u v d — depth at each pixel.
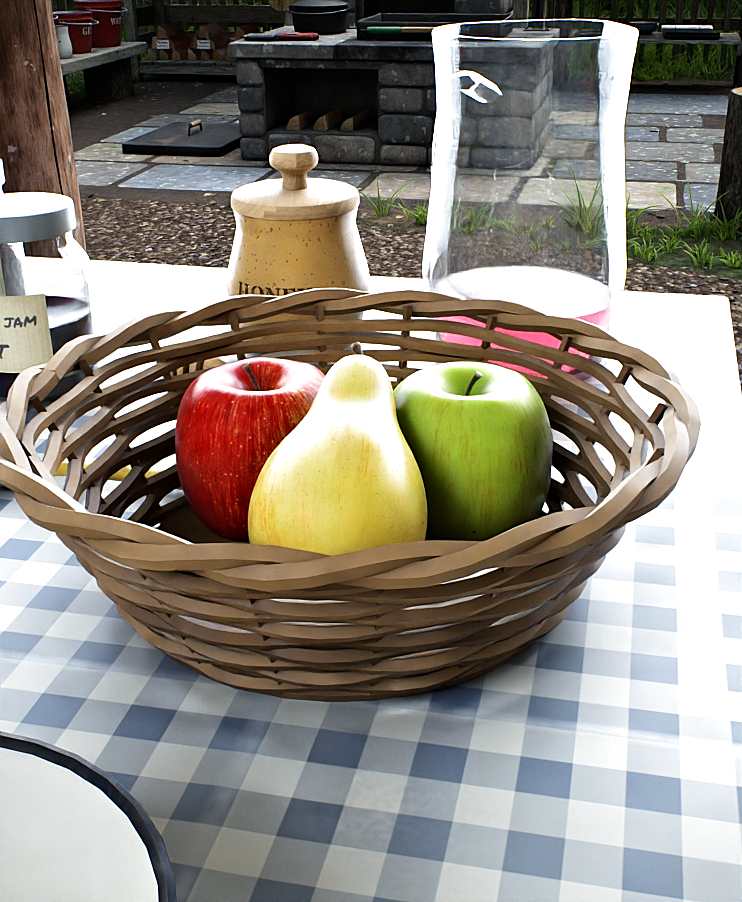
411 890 0.328
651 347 0.731
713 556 0.495
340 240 0.690
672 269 3.538
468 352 0.548
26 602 0.469
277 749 0.384
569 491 0.497
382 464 0.425
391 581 0.336
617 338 0.505
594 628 0.447
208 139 5.388
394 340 0.561
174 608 0.376
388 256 3.704
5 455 0.404
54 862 0.291
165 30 7.548
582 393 0.501
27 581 0.483
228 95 6.991
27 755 0.299
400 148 4.966
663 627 0.447
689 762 0.376
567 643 0.438
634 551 0.500
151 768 0.377
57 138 2.056
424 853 0.341
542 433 0.476
